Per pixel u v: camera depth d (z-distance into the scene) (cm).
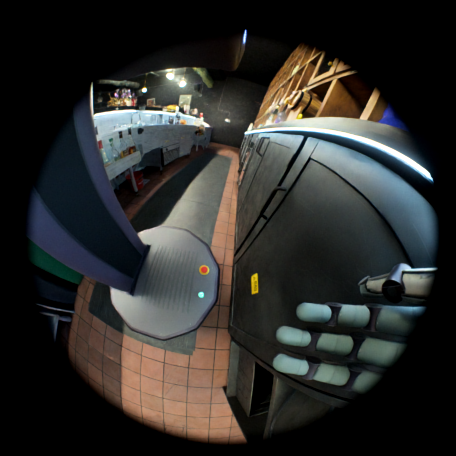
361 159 6.3
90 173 9.4
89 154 7.0
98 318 26.8
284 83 50.0
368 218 6.9
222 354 43.4
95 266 15.2
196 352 40.8
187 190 123.9
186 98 228.0
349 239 9.6
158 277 41.0
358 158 6.7
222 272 77.6
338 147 9.7
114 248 23.4
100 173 12.3
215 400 19.5
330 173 13.0
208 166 189.1
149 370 23.1
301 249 19.2
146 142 65.8
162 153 106.6
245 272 47.4
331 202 13.2
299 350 10.4
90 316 23.6
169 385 20.6
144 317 28.9
